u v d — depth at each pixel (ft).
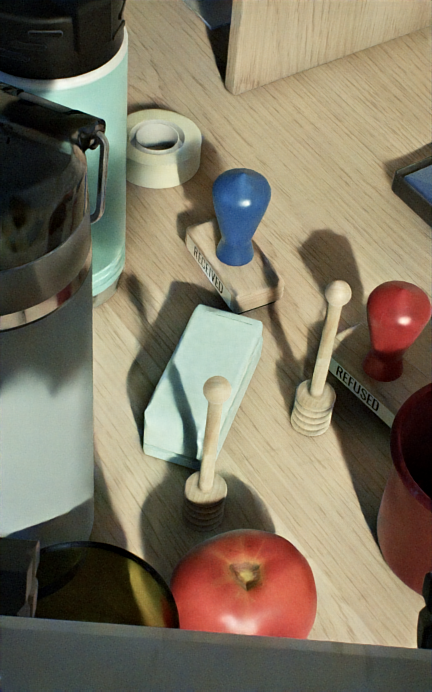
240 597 1.680
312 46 2.718
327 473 2.042
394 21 2.820
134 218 2.416
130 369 2.163
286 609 1.686
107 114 1.914
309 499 2.006
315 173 2.538
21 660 0.589
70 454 1.613
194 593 1.688
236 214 2.132
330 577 1.913
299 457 2.060
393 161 2.578
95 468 2.020
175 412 1.969
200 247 2.287
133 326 2.229
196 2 2.903
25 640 0.607
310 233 2.419
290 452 2.065
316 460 2.058
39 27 1.743
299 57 2.719
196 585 1.690
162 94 2.678
